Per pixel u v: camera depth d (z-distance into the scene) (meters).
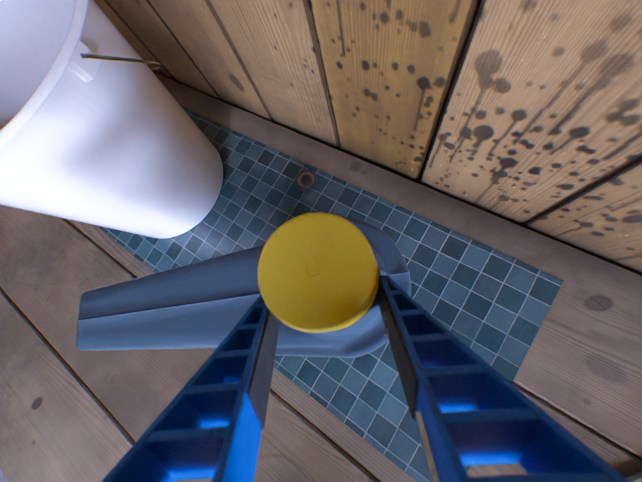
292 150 0.453
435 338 0.083
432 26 0.195
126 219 0.357
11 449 0.436
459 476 0.052
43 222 0.548
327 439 0.338
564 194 0.269
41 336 0.481
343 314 0.088
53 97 0.216
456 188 0.362
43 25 0.331
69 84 0.222
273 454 0.346
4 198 0.258
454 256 0.352
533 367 0.306
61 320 0.477
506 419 0.060
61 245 0.521
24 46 0.341
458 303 0.338
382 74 0.259
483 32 0.180
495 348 0.317
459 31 0.188
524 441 0.065
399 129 0.318
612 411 0.282
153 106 0.306
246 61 0.365
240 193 0.454
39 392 0.451
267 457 0.347
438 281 0.349
